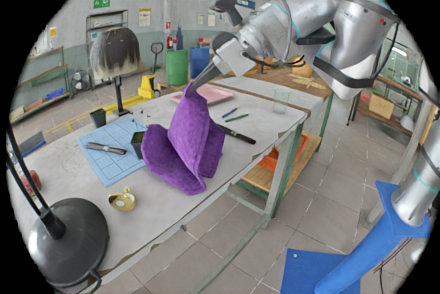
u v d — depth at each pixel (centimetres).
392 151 205.2
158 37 513.8
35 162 38.5
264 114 69.7
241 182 125.6
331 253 95.9
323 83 137.2
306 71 142.4
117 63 51.3
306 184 149.3
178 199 34.8
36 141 151.9
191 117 36.4
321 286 70.5
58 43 276.9
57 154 43.0
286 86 110.1
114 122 59.8
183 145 36.9
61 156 42.4
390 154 197.7
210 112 68.5
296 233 110.7
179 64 302.5
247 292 79.5
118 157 43.6
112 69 51.8
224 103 76.9
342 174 160.9
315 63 34.2
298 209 127.5
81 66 364.0
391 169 169.3
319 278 81.9
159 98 80.7
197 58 344.9
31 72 245.9
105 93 345.7
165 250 97.5
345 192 141.0
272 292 78.9
